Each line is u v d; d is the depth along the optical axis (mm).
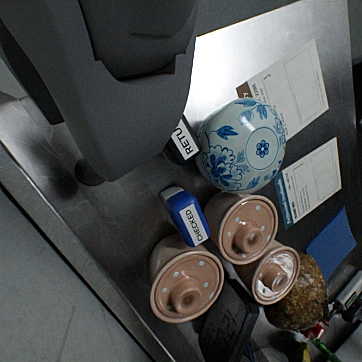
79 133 80
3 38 78
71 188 199
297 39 305
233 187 211
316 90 342
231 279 340
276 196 360
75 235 155
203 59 254
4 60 92
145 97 86
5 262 115
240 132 187
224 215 227
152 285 207
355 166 439
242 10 1180
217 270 239
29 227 151
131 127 89
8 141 133
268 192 350
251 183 211
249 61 281
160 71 101
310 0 299
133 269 258
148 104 90
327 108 362
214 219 248
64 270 164
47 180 158
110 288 175
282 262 287
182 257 213
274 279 262
